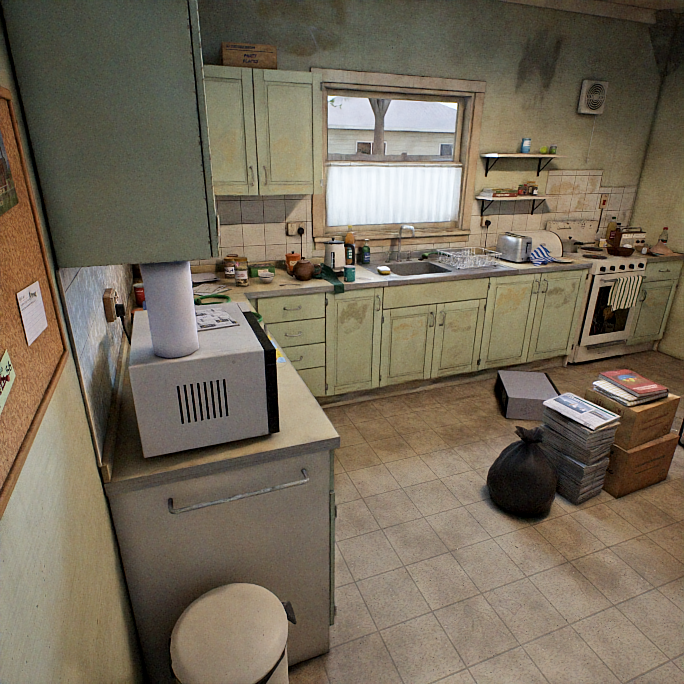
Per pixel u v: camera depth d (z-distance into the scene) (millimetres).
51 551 679
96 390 1168
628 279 3694
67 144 866
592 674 1588
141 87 876
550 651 1661
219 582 1364
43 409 681
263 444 1274
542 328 3681
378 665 1609
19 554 559
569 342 3844
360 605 1825
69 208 902
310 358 3027
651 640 1703
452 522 2248
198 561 1311
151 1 837
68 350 886
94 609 885
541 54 3512
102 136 881
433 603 1836
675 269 4000
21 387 615
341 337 3057
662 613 1806
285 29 2851
